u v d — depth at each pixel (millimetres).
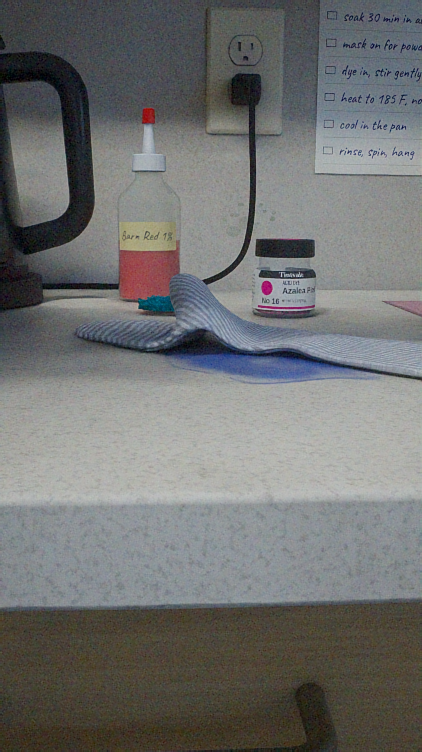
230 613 249
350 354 377
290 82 745
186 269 779
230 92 739
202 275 781
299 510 200
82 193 618
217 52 732
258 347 394
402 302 653
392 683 259
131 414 277
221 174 761
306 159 762
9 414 276
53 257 769
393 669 258
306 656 255
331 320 538
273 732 260
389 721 262
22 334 463
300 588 205
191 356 394
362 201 775
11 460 223
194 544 200
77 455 229
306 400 301
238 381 335
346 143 760
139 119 745
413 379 342
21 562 199
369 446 240
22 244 615
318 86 746
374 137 760
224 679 255
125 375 345
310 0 730
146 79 737
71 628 247
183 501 198
